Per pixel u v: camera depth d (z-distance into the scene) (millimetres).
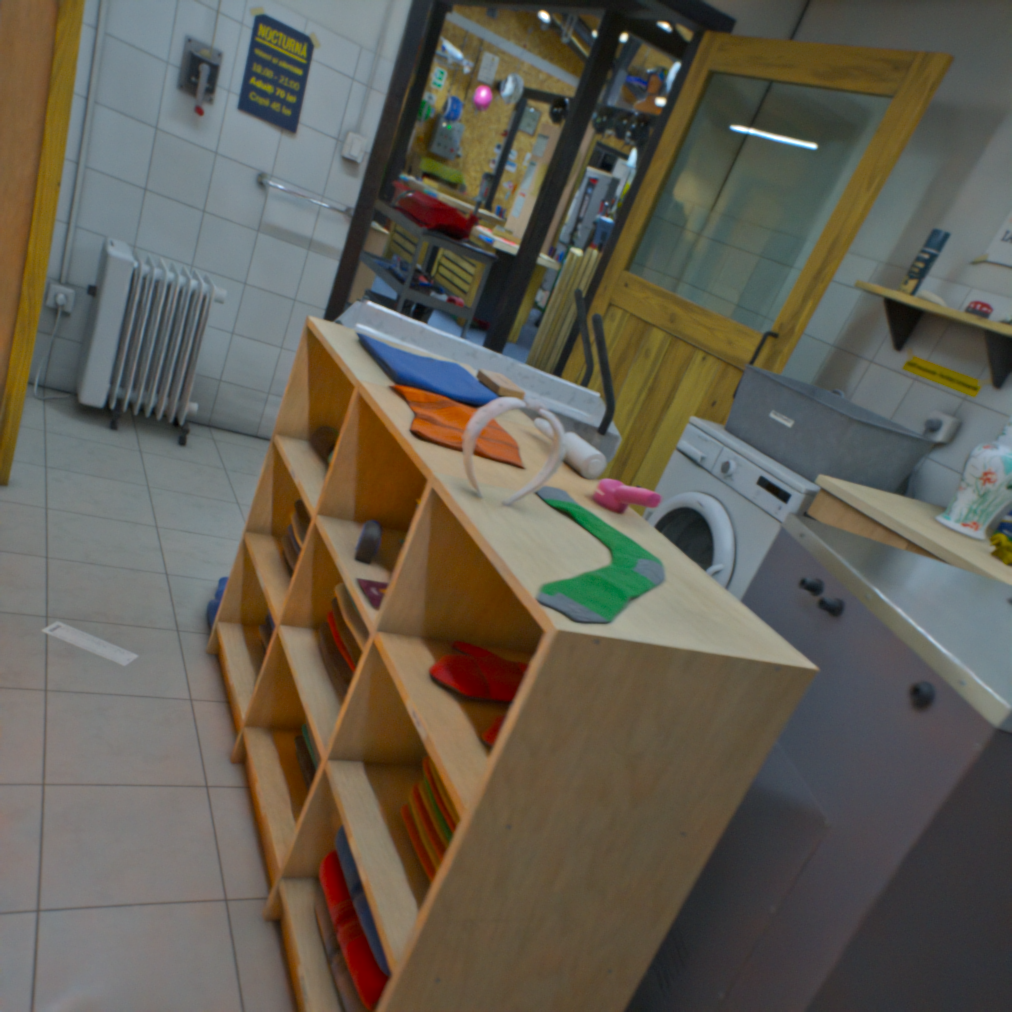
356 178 3663
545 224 5347
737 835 1540
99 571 2578
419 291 5801
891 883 1216
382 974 1425
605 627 1106
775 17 3983
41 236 2549
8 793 1783
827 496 2715
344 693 1748
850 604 1442
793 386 3281
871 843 1258
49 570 2497
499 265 8845
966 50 3328
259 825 1919
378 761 1633
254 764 1927
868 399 3370
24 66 2394
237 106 3417
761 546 2870
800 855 1380
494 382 2020
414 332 3297
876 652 1354
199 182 3484
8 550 2515
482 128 12473
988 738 1135
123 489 3084
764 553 2855
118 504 2975
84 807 1811
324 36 3414
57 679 2114
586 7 5210
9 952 1512
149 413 3501
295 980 1622
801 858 1376
